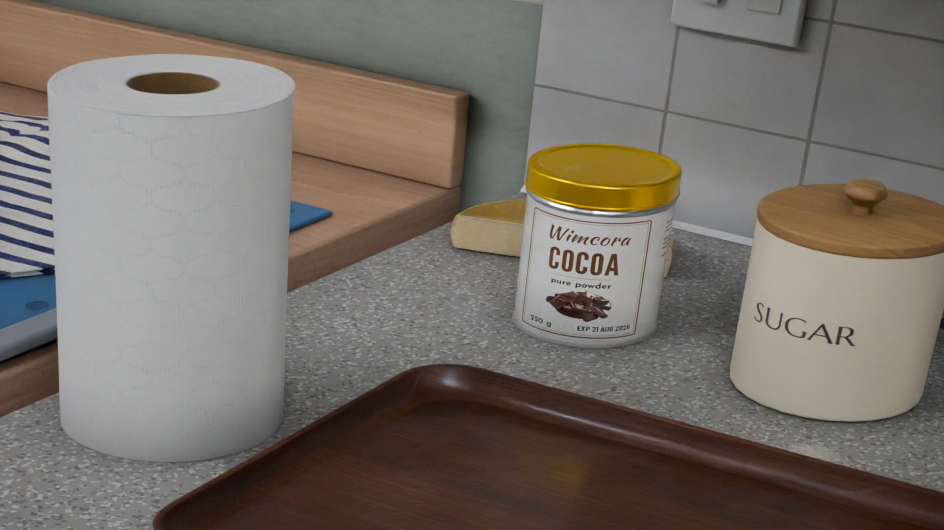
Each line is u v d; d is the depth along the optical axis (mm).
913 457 995
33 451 953
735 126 1255
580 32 1288
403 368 1070
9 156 1385
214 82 910
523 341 1114
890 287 985
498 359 1088
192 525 878
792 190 1046
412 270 1211
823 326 1000
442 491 926
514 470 951
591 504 921
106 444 951
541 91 1325
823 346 1006
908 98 1182
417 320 1135
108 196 877
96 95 876
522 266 1116
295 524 889
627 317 1104
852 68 1194
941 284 1005
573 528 898
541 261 1095
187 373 924
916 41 1164
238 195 885
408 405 1013
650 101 1282
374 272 1205
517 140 1364
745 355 1046
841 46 1192
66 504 904
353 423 981
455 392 1029
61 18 1522
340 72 1396
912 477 973
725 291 1204
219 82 907
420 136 1380
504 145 1371
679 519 911
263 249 913
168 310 904
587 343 1108
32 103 1540
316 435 957
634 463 964
